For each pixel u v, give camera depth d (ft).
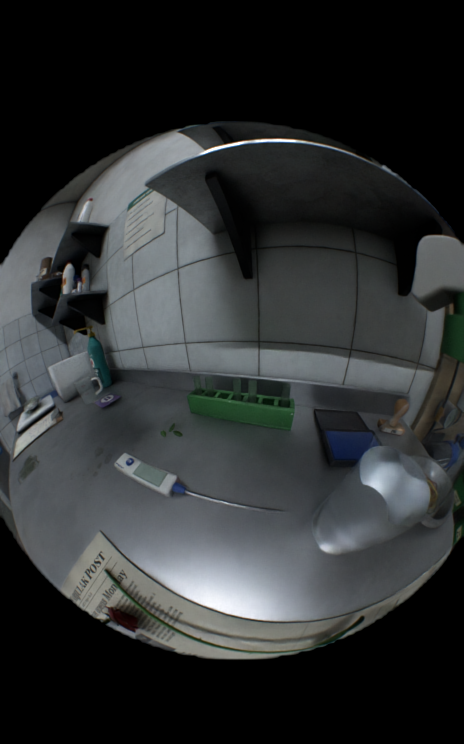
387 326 0.593
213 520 0.389
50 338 1.947
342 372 0.851
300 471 0.551
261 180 0.202
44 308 1.315
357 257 0.479
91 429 0.792
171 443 0.738
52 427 0.724
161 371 1.354
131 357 1.512
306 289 0.705
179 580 0.183
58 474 0.375
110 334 1.488
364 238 0.383
